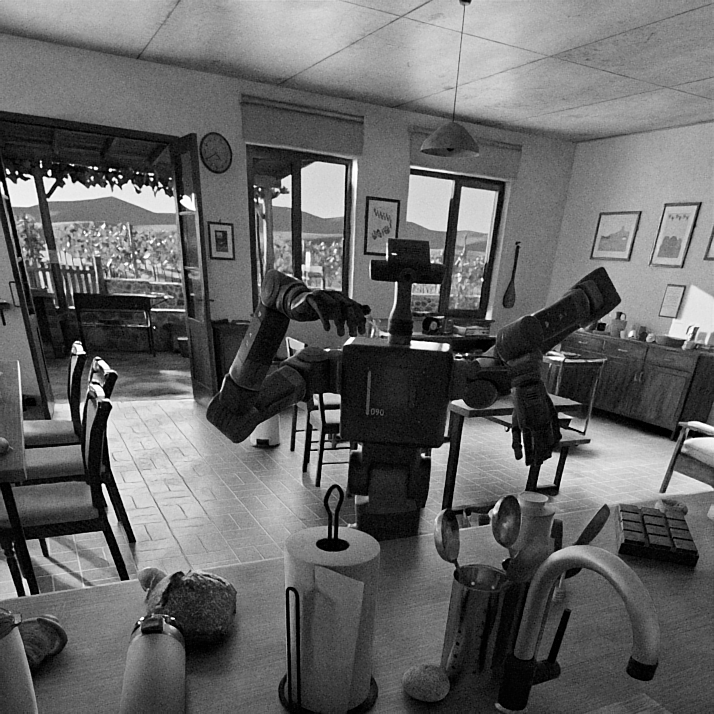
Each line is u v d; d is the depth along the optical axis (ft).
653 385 20.784
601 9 11.370
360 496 6.067
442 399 5.018
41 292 25.817
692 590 4.126
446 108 19.511
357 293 22.477
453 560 2.834
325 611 2.439
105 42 15.366
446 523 2.852
